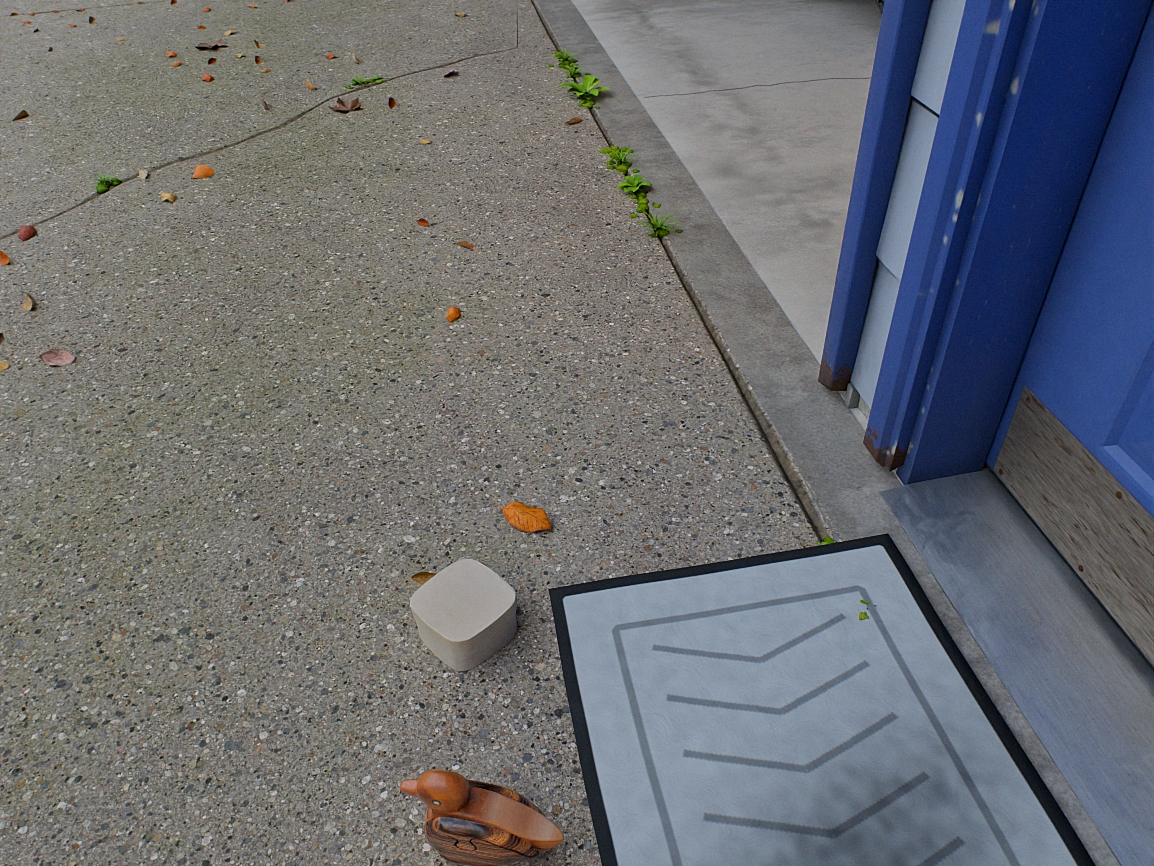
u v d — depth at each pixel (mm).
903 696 889
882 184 1046
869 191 1049
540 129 2158
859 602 984
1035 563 1009
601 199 1835
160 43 2919
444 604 946
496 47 2707
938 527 1064
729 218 1740
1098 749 833
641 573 1039
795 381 1316
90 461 1247
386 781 850
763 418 1257
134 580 1067
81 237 1809
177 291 1616
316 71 2604
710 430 1236
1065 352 944
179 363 1431
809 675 913
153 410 1334
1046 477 1005
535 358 1394
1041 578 992
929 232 924
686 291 1536
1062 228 903
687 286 1557
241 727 903
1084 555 959
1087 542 951
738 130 2094
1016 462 1058
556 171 1957
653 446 1215
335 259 1684
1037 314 974
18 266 1722
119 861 801
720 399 1290
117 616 1025
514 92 2378
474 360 1398
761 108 2199
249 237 1774
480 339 1444
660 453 1203
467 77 2495
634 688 911
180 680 951
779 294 1510
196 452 1252
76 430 1305
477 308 1520
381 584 1044
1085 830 783
